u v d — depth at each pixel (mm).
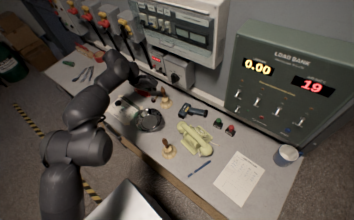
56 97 2572
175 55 902
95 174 1844
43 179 468
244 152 909
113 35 1248
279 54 500
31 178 1914
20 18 3003
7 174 1980
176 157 942
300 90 537
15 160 2068
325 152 1666
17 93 2739
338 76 444
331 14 440
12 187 1886
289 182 806
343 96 470
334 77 452
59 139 536
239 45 561
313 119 580
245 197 795
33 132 2266
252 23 552
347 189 1481
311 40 475
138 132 1059
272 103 643
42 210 476
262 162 870
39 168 1969
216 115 1054
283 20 516
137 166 1832
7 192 1862
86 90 603
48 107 2480
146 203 922
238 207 778
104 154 539
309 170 1598
